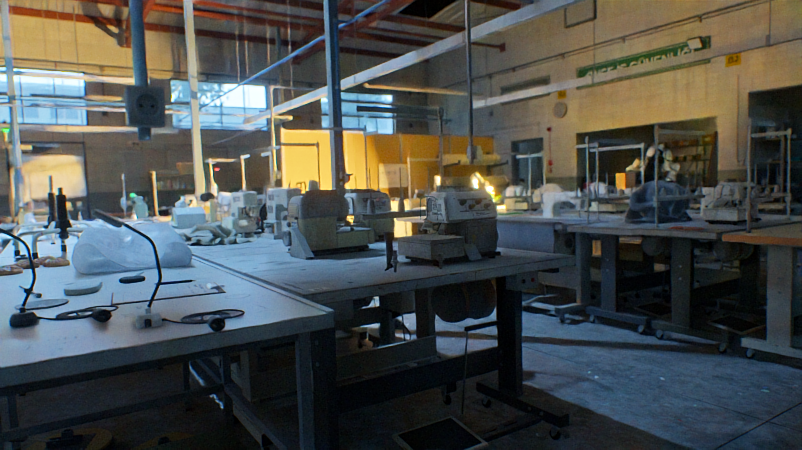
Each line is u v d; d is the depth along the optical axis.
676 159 12.745
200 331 1.269
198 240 3.258
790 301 3.065
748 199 3.173
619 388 2.891
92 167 11.285
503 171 13.297
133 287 1.914
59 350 1.150
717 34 8.977
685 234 3.341
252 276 2.018
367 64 14.653
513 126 12.967
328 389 1.972
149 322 1.313
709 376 3.021
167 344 1.202
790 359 3.254
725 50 4.171
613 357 3.400
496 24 3.311
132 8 1.051
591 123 11.132
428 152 10.493
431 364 2.374
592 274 4.825
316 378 2.040
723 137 9.004
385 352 2.665
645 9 9.984
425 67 15.677
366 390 2.202
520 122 12.771
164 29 11.768
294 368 2.411
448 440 2.122
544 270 2.297
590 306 4.253
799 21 8.006
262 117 6.864
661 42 9.780
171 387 3.132
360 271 2.029
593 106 11.068
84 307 1.593
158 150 11.332
